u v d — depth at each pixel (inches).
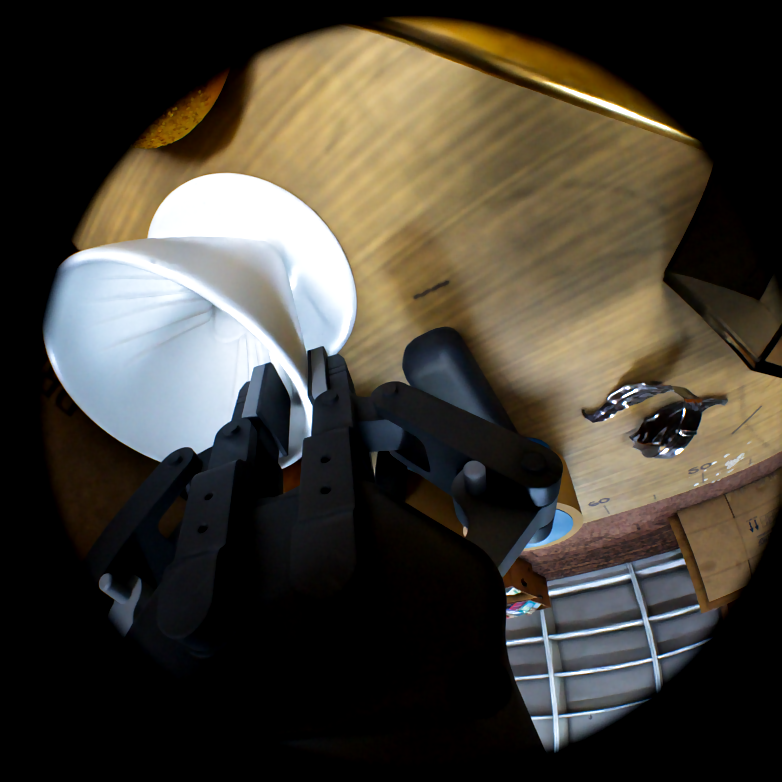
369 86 4.44
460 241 6.12
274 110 4.65
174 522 6.20
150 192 5.44
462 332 7.53
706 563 65.41
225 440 3.82
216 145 4.97
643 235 5.79
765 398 8.53
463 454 3.04
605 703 82.98
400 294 6.93
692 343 7.41
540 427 9.73
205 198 5.44
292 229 5.86
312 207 5.76
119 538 2.89
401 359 8.14
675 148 4.64
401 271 6.58
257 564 2.55
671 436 9.32
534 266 6.39
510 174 5.27
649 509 72.75
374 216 5.86
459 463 3.20
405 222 5.92
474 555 2.35
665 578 95.66
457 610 2.06
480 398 6.75
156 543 3.18
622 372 8.15
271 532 2.77
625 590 101.17
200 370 6.96
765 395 8.44
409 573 2.31
